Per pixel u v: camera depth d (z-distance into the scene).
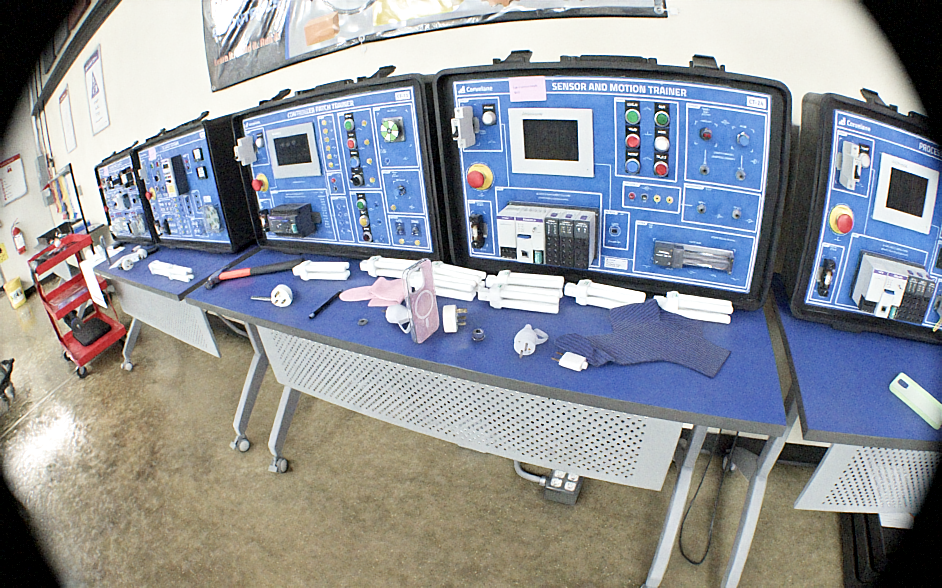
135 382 2.028
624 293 0.868
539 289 0.902
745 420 0.564
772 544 0.981
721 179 0.728
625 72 0.716
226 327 2.438
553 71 0.775
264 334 1.267
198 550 1.141
